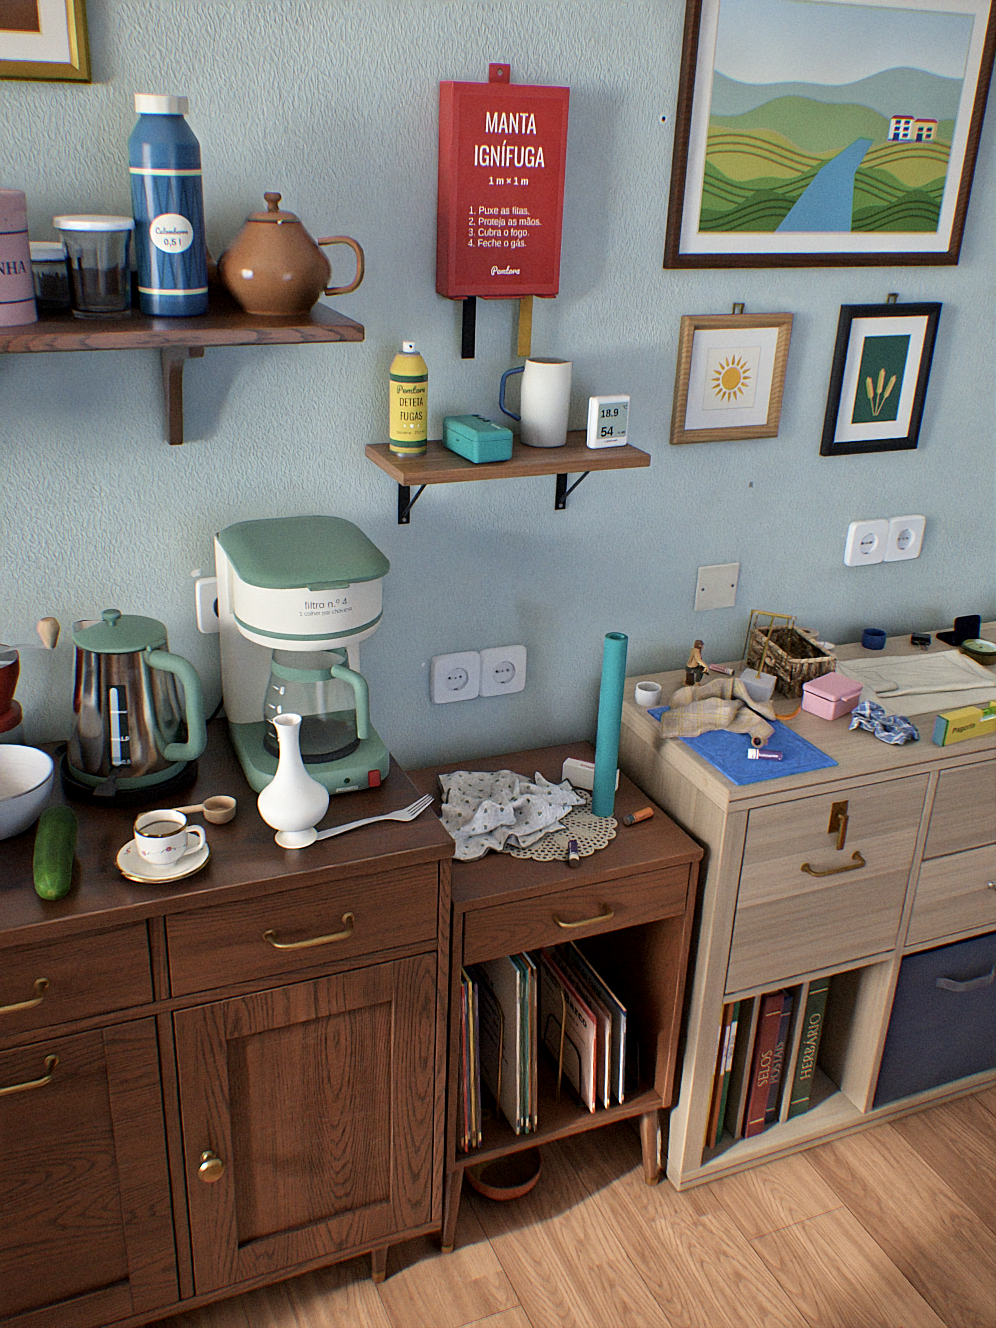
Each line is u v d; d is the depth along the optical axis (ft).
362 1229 5.863
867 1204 6.860
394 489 6.113
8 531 5.462
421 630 6.472
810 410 6.926
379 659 6.439
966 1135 7.357
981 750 6.486
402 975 5.376
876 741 6.399
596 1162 7.060
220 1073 5.187
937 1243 6.639
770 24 5.947
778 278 6.524
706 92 5.949
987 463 7.600
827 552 7.363
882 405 7.081
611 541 6.731
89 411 5.407
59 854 4.733
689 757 6.173
